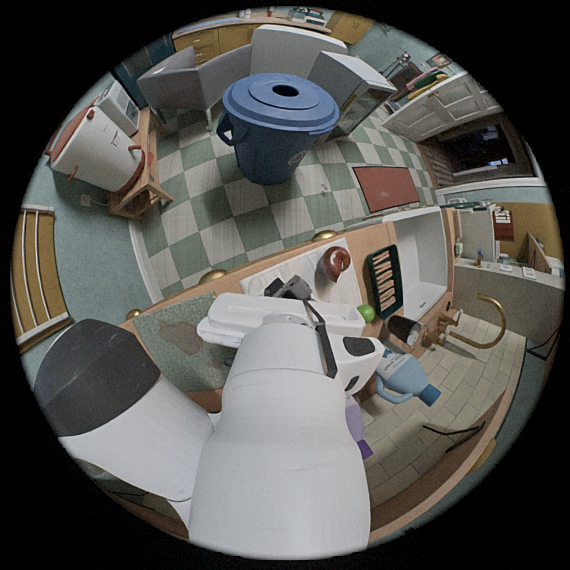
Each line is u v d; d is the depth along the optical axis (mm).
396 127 1093
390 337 464
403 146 1289
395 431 269
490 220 286
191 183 945
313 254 342
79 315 247
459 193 1127
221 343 141
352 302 390
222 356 334
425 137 1076
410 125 946
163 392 57
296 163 828
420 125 859
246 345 103
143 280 861
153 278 983
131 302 674
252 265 319
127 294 653
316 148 1100
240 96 311
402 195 1395
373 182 1280
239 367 83
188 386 327
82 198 235
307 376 71
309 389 65
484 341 287
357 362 96
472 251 479
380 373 342
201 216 1026
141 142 438
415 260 766
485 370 193
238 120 383
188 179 929
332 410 59
